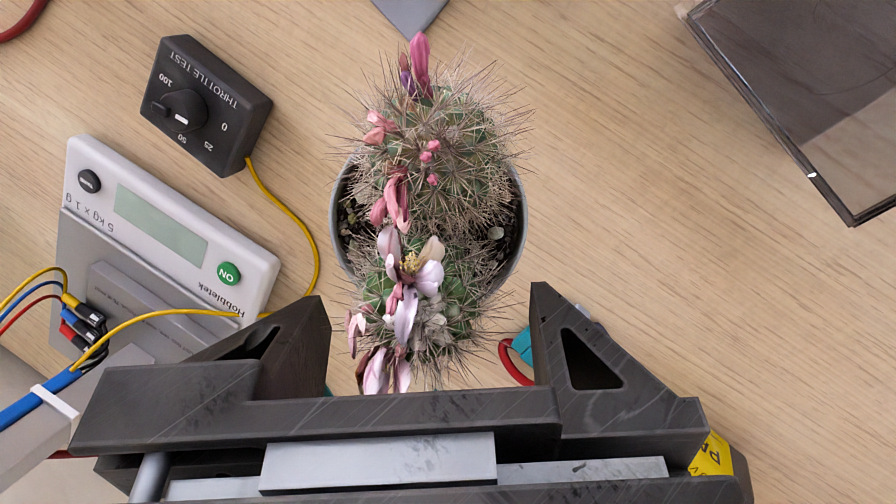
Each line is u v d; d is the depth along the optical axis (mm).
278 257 335
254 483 97
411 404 97
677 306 262
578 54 232
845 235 226
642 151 239
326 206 307
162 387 103
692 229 245
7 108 361
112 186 329
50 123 353
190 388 103
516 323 297
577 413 120
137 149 337
